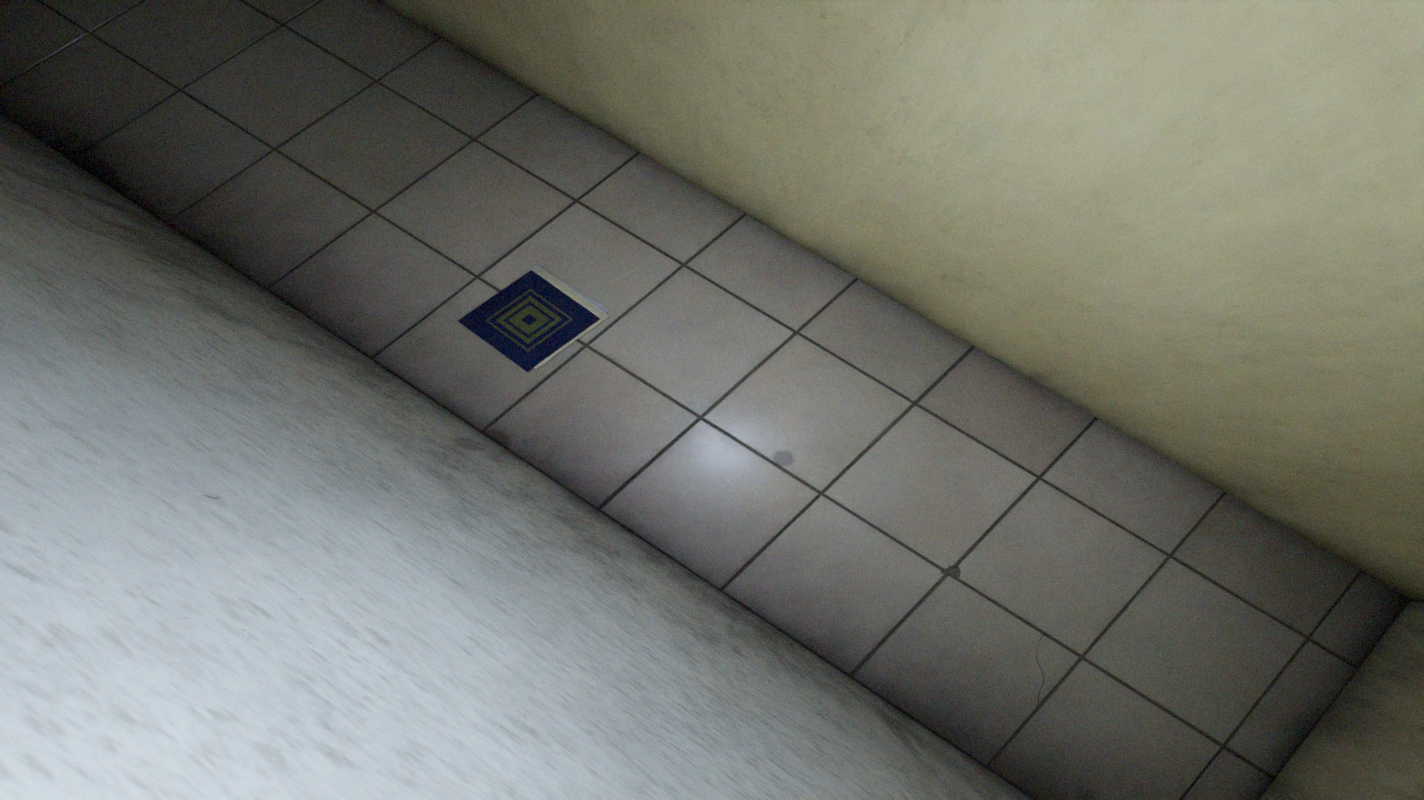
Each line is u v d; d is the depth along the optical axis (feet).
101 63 3.236
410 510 1.449
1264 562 2.740
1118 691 2.600
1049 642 2.642
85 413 1.013
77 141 3.124
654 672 1.409
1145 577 2.714
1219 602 2.695
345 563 1.057
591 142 3.182
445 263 3.005
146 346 1.430
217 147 3.131
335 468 1.418
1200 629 2.666
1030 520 2.763
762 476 2.787
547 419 2.830
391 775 0.693
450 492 1.748
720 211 3.101
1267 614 2.691
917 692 2.583
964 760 2.412
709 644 1.856
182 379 1.375
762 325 2.960
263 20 3.320
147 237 2.490
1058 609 2.675
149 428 1.090
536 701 1.008
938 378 2.919
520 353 2.892
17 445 0.840
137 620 0.685
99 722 0.555
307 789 0.615
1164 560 2.738
